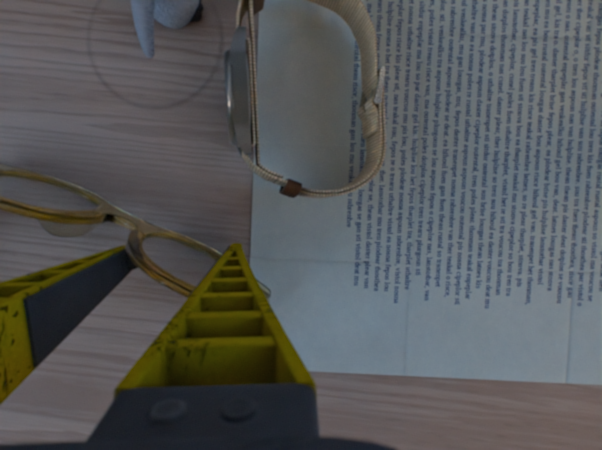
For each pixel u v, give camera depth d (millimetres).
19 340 105
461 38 188
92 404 199
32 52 192
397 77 190
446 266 193
